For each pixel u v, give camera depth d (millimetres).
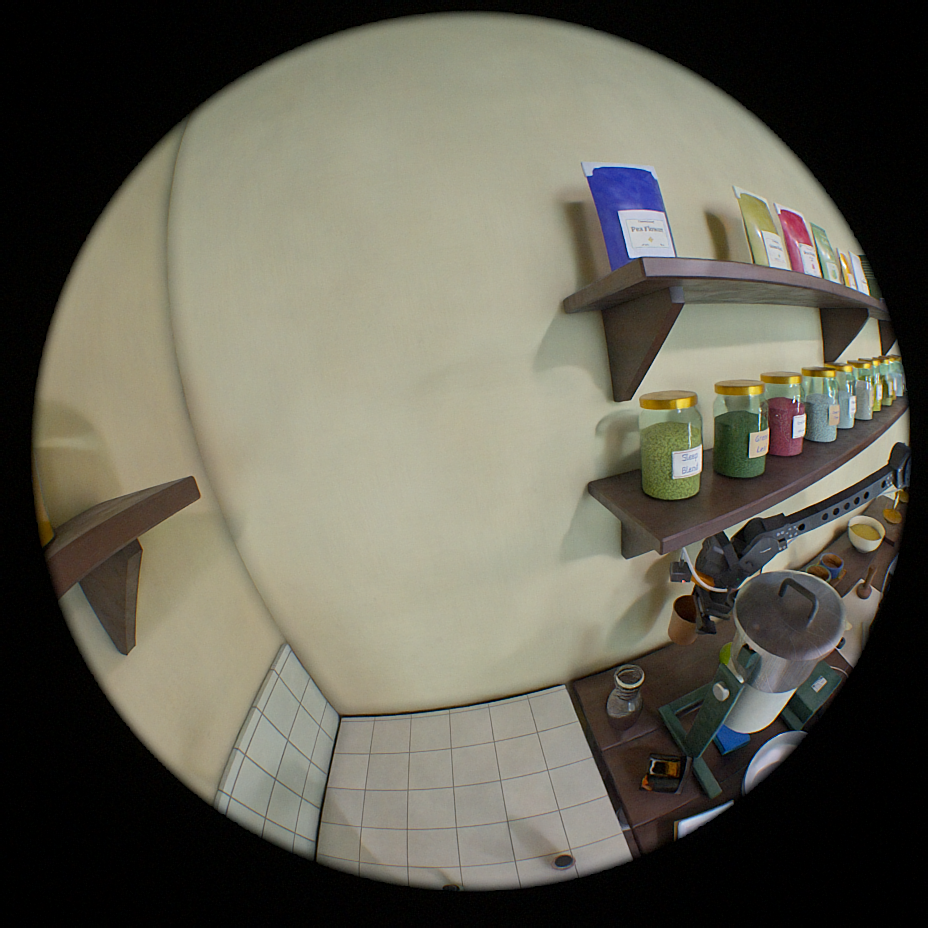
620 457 558
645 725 496
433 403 507
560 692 651
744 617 335
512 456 539
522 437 533
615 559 612
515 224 448
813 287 280
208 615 403
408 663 635
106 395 276
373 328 471
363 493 532
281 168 381
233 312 437
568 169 427
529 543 582
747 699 309
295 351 466
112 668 174
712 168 427
